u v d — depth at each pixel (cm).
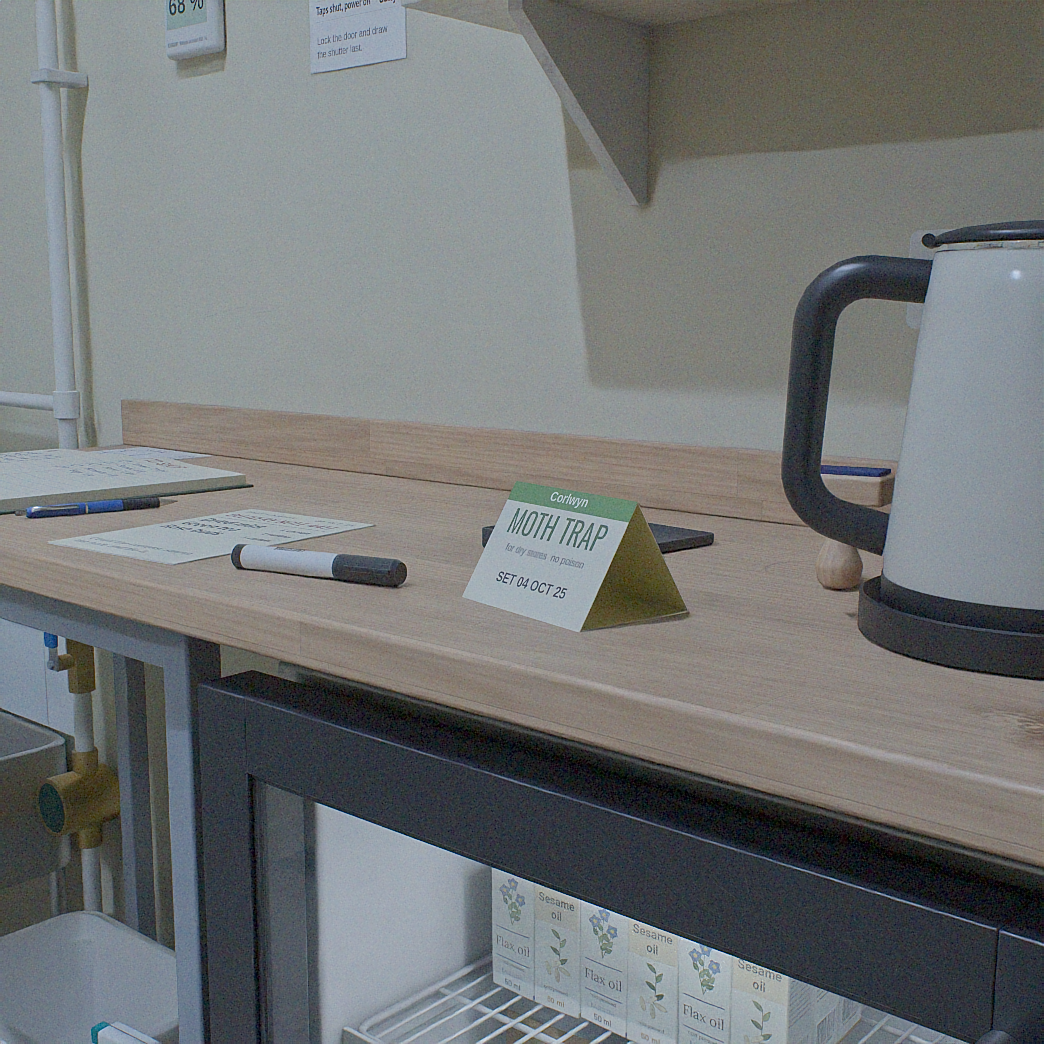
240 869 86.1
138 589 88.9
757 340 112.5
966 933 53.5
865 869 58.2
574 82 108.6
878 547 74.2
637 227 119.1
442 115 132.9
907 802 53.8
